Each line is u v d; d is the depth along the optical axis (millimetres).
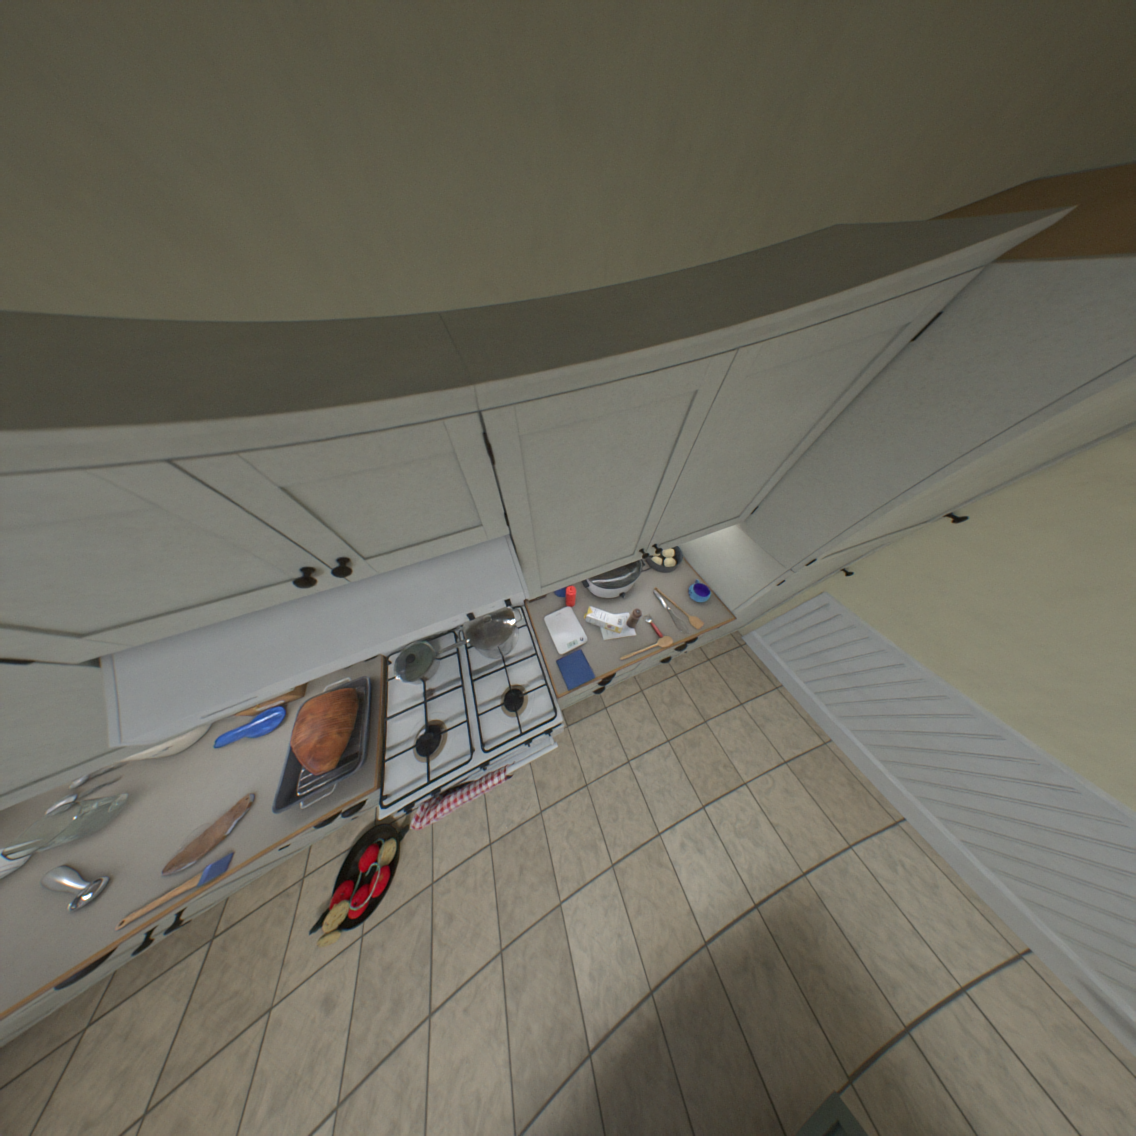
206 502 424
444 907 1564
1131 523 967
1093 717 1135
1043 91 807
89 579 469
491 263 579
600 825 1687
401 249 531
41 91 411
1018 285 634
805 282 570
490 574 705
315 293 535
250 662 608
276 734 1257
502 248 571
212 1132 1389
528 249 585
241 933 1602
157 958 1606
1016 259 640
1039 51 751
